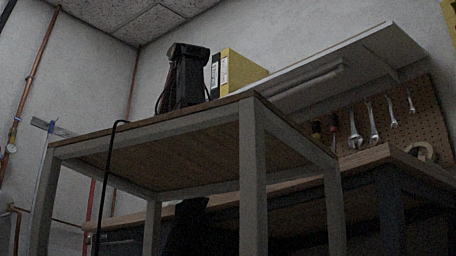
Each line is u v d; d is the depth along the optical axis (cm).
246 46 247.1
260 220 54.5
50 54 274.5
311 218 126.9
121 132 79.3
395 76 165.7
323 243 137.2
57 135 244.9
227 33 267.1
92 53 300.1
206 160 88.6
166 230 125.4
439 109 144.7
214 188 97.3
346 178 99.0
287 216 124.3
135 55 328.1
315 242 139.6
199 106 73.8
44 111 248.1
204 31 285.9
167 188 102.3
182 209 120.8
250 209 55.7
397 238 78.5
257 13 258.6
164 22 309.3
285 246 146.4
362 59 165.7
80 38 299.9
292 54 218.3
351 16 205.8
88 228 146.5
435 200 104.1
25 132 231.1
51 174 81.9
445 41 161.7
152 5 297.7
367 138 158.8
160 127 75.2
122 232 137.9
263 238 52.9
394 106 159.1
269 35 239.2
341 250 72.0
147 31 316.8
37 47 270.1
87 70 288.7
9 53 252.6
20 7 277.0
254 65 215.3
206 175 95.0
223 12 284.1
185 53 114.3
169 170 93.3
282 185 105.3
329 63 165.7
